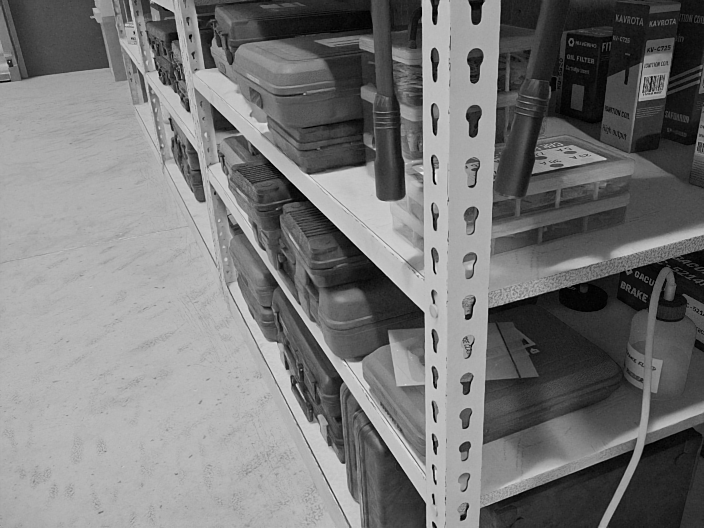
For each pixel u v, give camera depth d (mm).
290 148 844
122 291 1948
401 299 841
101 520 1174
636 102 802
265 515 1163
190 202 2370
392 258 618
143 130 3542
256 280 1449
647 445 845
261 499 1196
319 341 949
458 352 551
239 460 1289
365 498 894
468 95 456
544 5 437
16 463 1317
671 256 608
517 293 554
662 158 809
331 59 773
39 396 1511
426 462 645
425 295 560
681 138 852
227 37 1022
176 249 2192
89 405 1471
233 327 1732
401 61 801
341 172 831
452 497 623
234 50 992
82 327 1776
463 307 537
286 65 759
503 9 1490
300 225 857
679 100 842
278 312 1342
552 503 796
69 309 1869
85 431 1393
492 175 491
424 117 491
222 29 1110
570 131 933
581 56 949
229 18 1042
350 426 995
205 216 2241
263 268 1463
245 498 1201
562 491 794
